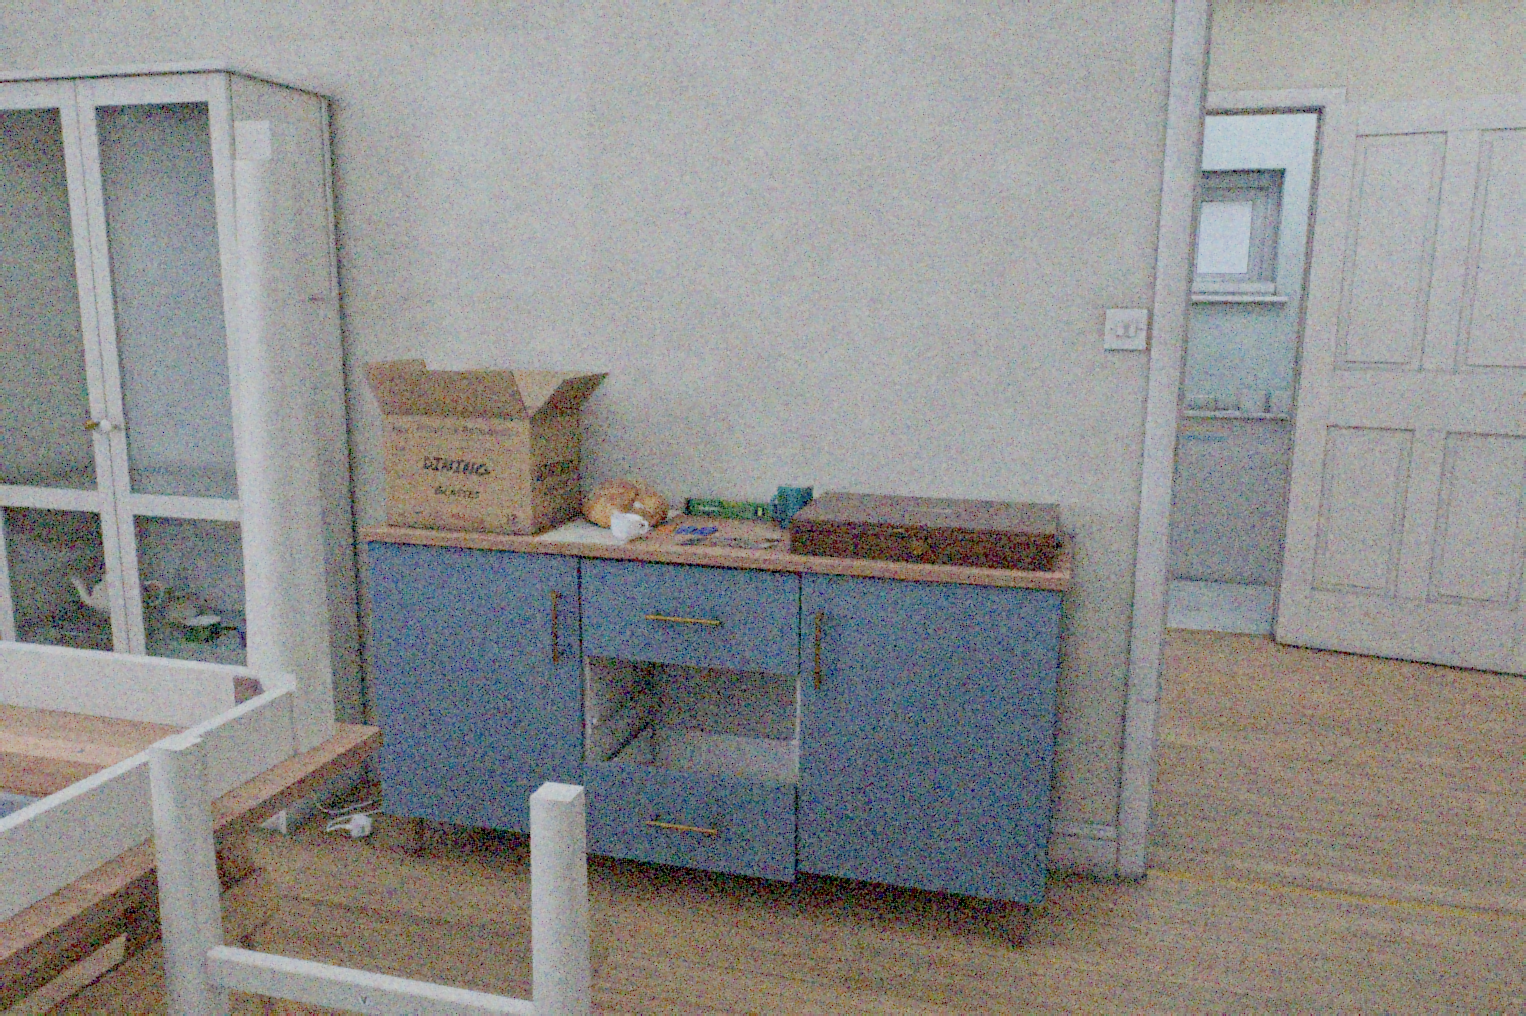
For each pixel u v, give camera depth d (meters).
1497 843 2.875
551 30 2.698
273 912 1.455
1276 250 5.403
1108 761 2.657
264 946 1.450
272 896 1.459
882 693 2.327
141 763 1.141
